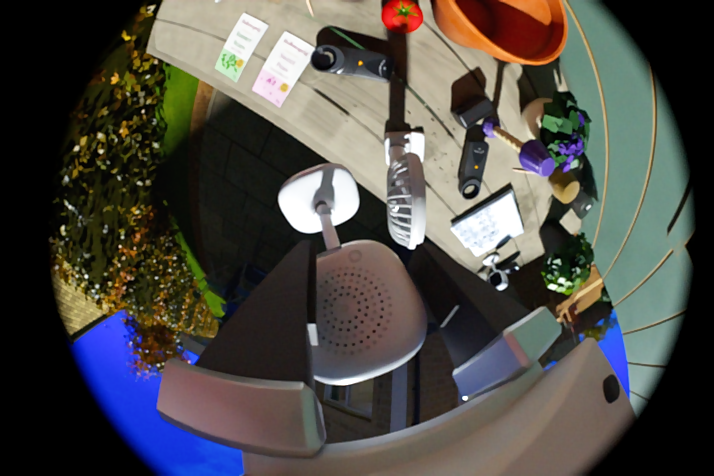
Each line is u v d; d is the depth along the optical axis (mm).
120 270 661
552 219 388
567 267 280
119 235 602
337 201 127
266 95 237
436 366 2407
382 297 60
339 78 227
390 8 116
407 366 2068
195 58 135
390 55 182
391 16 125
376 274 66
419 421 1500
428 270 63
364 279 67
